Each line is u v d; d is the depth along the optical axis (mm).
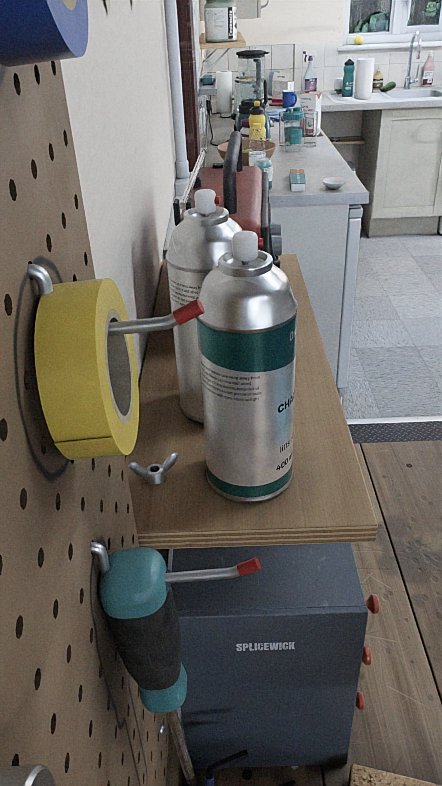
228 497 438
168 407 543
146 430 516
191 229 440
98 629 271
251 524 420
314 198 2254
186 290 454
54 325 189
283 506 434
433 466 983
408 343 3136
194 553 539
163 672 292
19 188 188
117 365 234
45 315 191
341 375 2704
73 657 229
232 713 560
